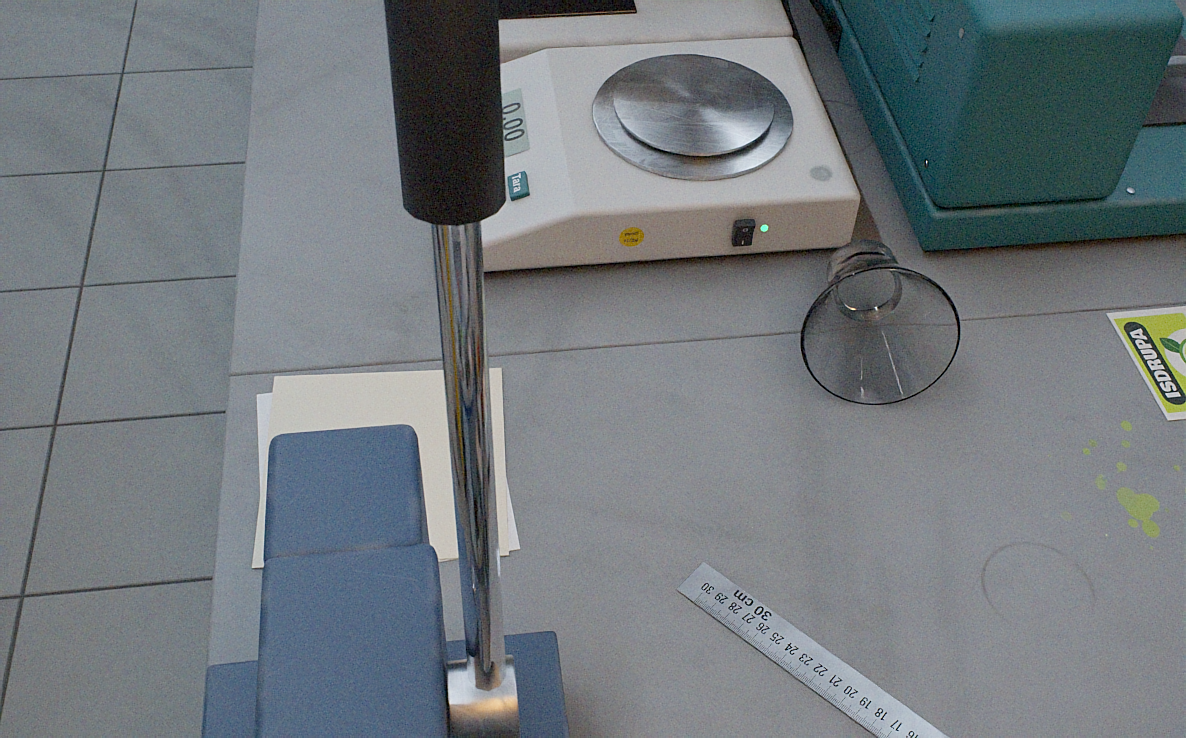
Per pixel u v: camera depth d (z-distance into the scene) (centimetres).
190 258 220.9
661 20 109.3
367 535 49.2
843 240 94.8
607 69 100.9
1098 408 87.0
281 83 108.2
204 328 210.0
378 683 45.1
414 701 44.6
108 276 217.3
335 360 87.5
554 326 90.4
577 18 109.1
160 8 271.2
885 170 103.2
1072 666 73.7
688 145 92.7
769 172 93.1
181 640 171.8
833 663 73.2
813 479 82.1
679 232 92.0
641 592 76.1
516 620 74.5
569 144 94.4
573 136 95.1
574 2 110.1
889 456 83.6
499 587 43.1
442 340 37.1
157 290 215.5
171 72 256.3
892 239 97.7
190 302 213.9
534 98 98.9
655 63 99.4
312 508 49.9
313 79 108.7
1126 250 97.8
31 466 190.2
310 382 85.9
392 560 48.5
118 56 259.3
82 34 263.9
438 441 82.9
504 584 76.1
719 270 94.8
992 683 72.8
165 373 203.3
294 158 101.7
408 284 92.7
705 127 94.2
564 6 109.7
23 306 211.9
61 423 196.0
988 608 76.1
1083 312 93.2
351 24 114.4
